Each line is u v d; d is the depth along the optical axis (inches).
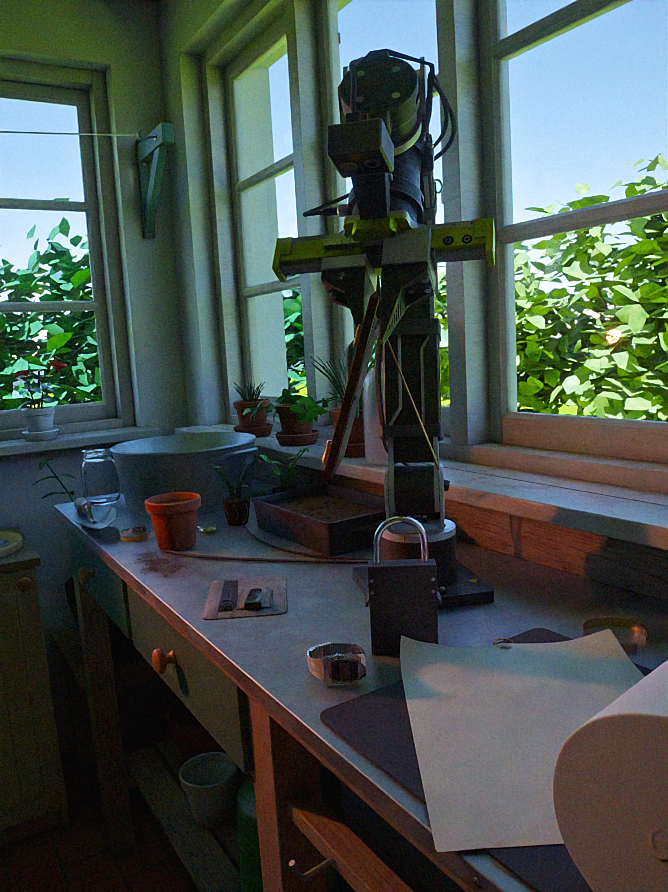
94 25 72.75
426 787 18.22
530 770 18.66
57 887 57.78
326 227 60.21
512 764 18.99
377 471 44.49
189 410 82.28
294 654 27.15
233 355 77.41
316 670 24.79
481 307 44.95
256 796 28.72
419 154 22.97
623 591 31.69
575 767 13.48
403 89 20.20
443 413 50.22
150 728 83.37
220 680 29.71
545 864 15.19
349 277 21.51
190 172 74.26
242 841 44.11
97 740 59.89
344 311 60.23
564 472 38.90
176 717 61.19
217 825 52.73
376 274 22.88
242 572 37.73
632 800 12.58
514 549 37.74
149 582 36.84
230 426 75.89
